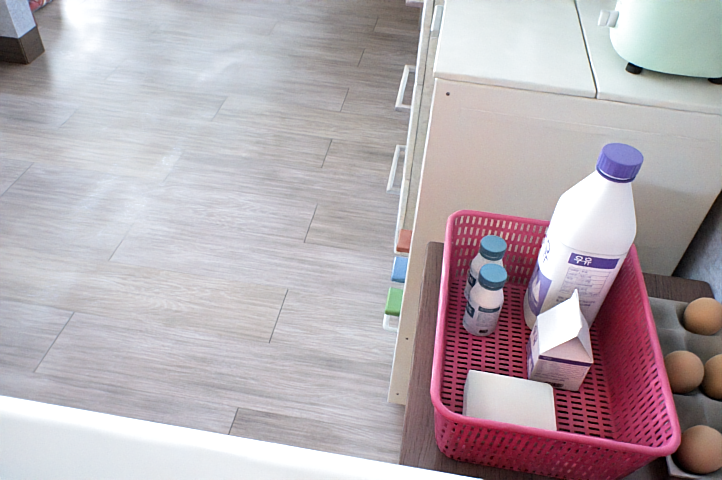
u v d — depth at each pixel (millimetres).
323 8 2942
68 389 1339
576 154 844
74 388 1341
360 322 1527
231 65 2467
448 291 776
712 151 809
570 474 592
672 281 824
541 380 673
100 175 1895
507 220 743
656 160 831
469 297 705
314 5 2962
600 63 836
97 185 1859
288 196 1875
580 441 526
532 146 846
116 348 1425
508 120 823
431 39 1142
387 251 1722
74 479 218
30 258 1619
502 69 806
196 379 1377
